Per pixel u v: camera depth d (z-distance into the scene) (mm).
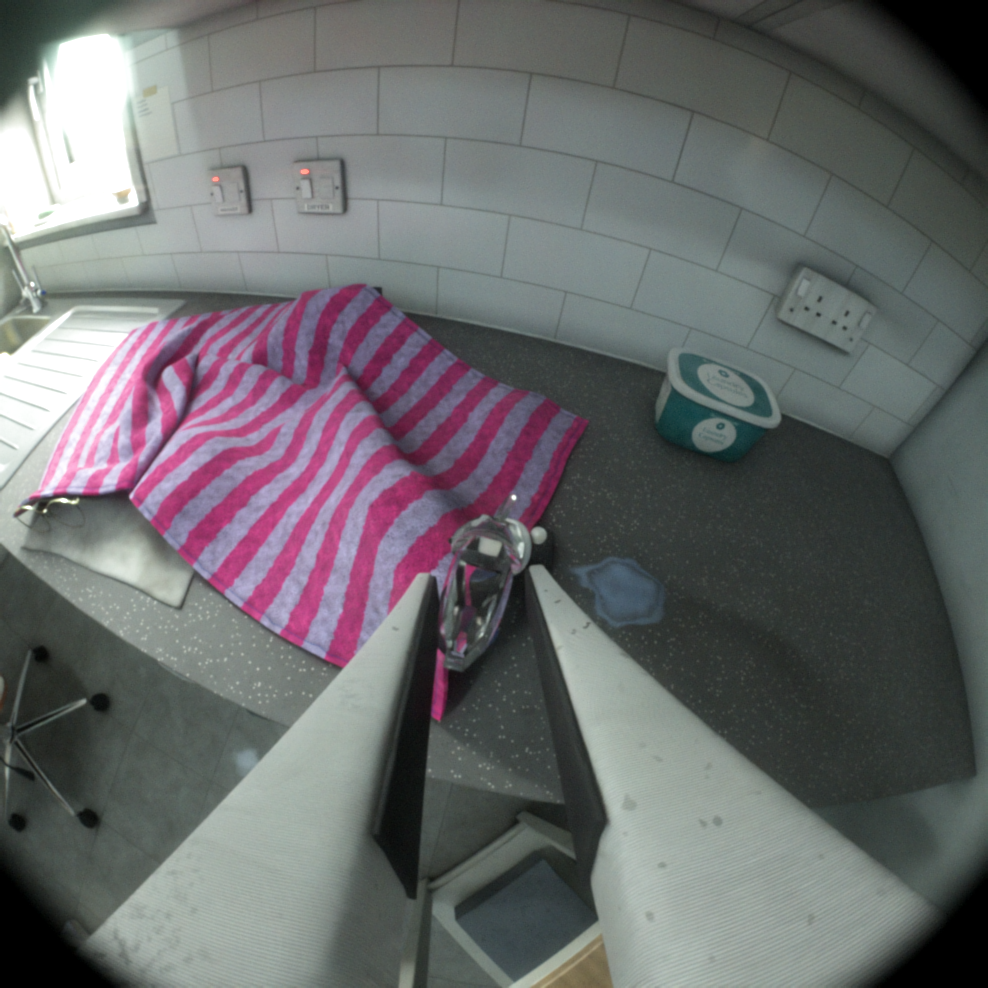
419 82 365
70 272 648
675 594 390
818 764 281
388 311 529
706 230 446
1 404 436
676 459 510
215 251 599
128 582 315
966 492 408
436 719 298
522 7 273
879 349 473
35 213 605
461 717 301
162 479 351
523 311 614
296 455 416
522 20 286
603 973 206
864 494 531
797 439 585
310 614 325
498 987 596
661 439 529
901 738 289
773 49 236
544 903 615
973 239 276
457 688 316
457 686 317
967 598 368
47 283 679
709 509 465
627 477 479
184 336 519
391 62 343
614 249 504
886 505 524
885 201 315
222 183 481
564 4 262
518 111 383
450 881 697
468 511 368
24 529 316
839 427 607
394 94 379
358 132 425
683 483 485
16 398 446
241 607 324
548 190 460
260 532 364
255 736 950
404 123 412
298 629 320
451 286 604
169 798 768
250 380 481
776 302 488
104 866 559
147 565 330
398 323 536
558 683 58
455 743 288
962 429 426
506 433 471
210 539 347
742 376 503
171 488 347
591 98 352
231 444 402
